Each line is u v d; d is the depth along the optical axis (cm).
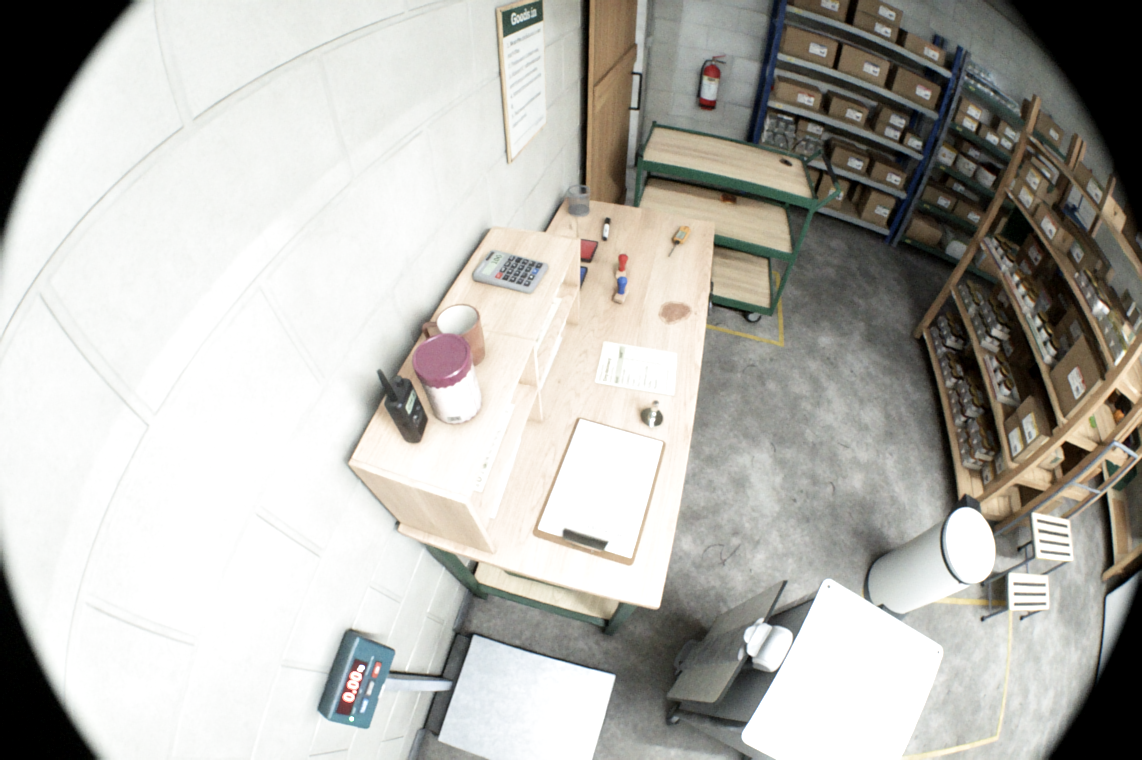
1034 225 127.2
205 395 42.3
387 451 74.2
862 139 299.6
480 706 141.2
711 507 195.7
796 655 83.4
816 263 298.0
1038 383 171.9
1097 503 171.8
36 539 17.4
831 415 223.0
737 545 185.3
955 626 151.5
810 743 71.0
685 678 122.2
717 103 324.4
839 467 205.3
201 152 31.8
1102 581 134.5
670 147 207.7
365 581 88.9
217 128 32.5
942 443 211.2
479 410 79.0
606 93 170.5
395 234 74.8
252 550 53.6
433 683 126.4
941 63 181.7
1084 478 126.7
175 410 37.9
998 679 127.9
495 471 88.9
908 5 179.6
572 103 153.5
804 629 86.6
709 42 280.8
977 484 181.1
